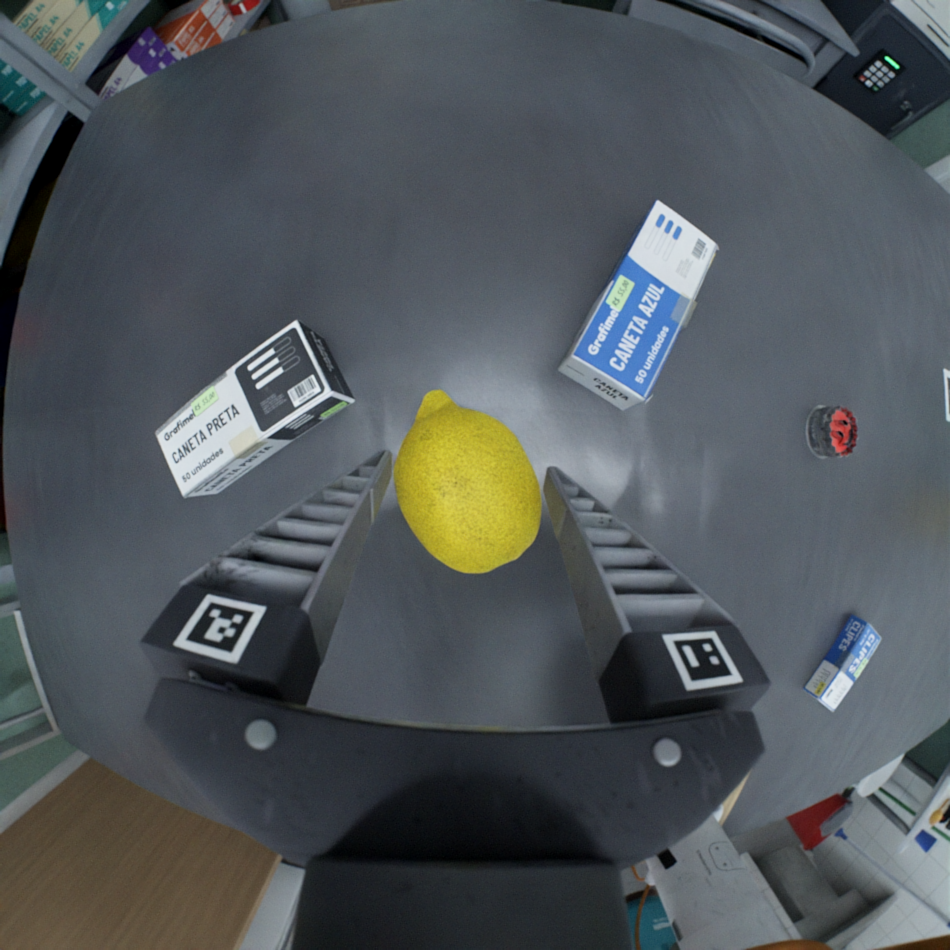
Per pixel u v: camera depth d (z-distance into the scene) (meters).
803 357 0.284
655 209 0.230
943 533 0.296
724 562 0.297
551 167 0.274
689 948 0.139
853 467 0.291
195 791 0.320
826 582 0.299
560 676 0.303
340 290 0.282
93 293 0.279
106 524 0.296
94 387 0.286
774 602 0.299
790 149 0.266
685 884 0.204
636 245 0.233
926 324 0.278
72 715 0.318
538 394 0.288
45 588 0.303
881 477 0.291
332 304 0.283
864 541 0.296
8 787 0.293
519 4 0.254
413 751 0.056
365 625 0.300
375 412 0.289
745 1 0.302
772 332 0.283
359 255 0.280
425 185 0.276
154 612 0.302
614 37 0.258
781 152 0.267
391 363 0.286
